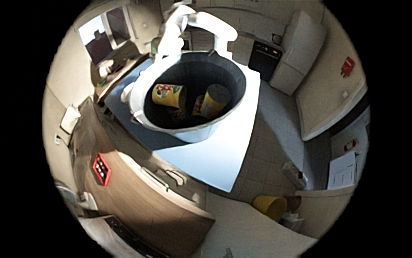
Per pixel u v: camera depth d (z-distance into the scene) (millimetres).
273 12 626
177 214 166
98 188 143
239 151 351
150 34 1471
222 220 281
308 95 1123
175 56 296
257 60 1499
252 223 262
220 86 290
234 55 1656
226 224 246
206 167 324
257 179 924
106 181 167
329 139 1003
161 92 270
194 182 745
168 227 136
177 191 359
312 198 343
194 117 360
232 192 871
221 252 69
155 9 1013
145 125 147
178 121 389
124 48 1113
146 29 1276
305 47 654
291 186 779
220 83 342
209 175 308
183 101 315
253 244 90
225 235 159
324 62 522
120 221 94
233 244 105
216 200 597
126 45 1096
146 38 1452
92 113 349
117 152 245
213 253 65
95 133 276
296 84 1306
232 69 263
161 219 150
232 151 352
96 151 230
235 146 361
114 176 196
